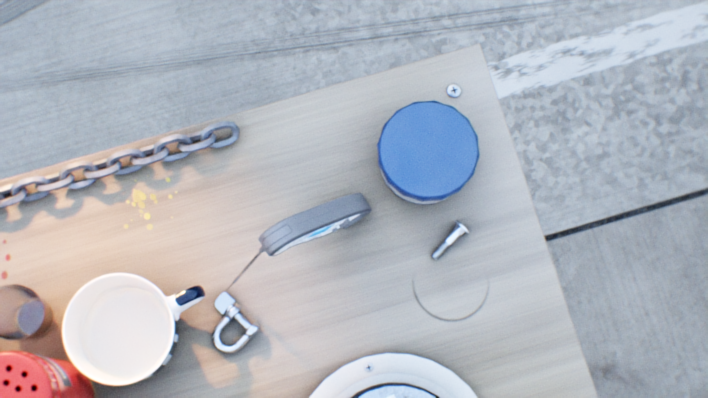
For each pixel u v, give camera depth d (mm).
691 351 1948
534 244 1154
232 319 1143
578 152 2006
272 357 1137
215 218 1160
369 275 1150
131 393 1132
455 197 1162
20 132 2018
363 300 1146
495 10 2049
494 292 1146
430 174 1104
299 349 1138
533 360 1135
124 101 2026
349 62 2035
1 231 1159
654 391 1937
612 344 1951
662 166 2001
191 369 1136
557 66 2030
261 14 2050
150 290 1098
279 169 1168
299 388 1132
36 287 1150
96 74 2034
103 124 2019
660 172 1999
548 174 1999
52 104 2026
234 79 2031
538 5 2050
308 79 2030
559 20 2045
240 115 1178
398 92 1181
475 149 1107
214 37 2044
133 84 2031
